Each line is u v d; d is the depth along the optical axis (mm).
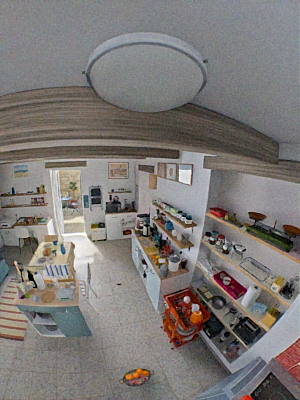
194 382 777
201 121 466
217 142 511
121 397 614
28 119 283
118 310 1949
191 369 963
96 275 2720
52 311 1090
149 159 3152
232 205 1374
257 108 362
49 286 1270
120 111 370
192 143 473
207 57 193
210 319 1419
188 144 470
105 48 165
